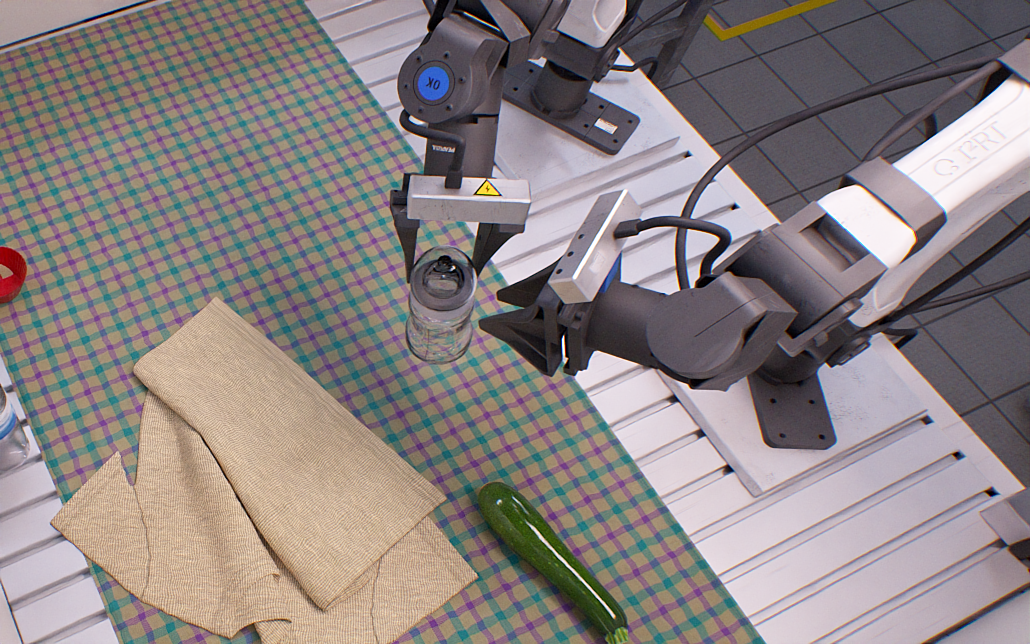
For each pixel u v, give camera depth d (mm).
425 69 679
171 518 926
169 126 1171
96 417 982
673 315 617
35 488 945
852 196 634
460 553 915
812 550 919
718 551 918
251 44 1239
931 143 627
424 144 1161
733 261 667
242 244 1087
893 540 937
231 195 1121
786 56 2375
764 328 611
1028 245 2102
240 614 877
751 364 632
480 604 892
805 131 2257
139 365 994
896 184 625
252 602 876
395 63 1226
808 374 955
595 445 970
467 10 729
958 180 615
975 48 2392
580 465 959
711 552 918
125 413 984
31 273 1065
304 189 1125
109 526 922
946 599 898
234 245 1086
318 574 879
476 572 906
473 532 925
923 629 884
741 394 980
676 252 729
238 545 894
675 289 1062
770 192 2169
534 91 1155
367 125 1174
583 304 699
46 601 892
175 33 1248
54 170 1137
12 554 915
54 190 1123
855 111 2288
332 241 1090
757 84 2329
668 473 957
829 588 902
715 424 964
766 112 2285
